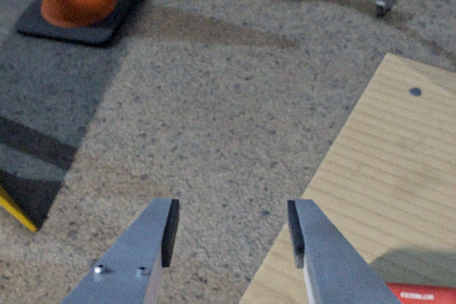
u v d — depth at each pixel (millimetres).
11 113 1826
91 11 2002
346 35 1966
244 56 1929
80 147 1738
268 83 1855
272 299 545
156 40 1990
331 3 2062
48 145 1747
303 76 1867
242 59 1921
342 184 615
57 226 1584
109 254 161
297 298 545
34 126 1792
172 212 191
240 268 1492
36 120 1805
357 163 630
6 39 2023
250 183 1640
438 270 555
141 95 1848
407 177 617
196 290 1462
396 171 622
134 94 1851
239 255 1513
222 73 1888
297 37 1970
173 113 1799
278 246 576
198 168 1676
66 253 1536
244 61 1916
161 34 2006
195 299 1448
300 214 189
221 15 2050
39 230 1580
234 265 1497
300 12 2042
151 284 151
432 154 632
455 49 1908
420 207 595
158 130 1763
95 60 1946
